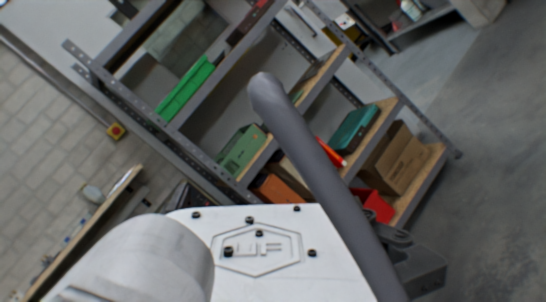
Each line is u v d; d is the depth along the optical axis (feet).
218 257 0.568
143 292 0.264
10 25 6.723
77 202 7.105
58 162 7.043
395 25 13.277
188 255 0.295
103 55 5.737
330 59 7.071
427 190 7.585
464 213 6.463
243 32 6.648
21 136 6.896
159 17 7.253
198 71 6.361
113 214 7.229
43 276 6.020
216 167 6.133
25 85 6.951
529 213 5.533
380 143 8.204
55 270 6.954
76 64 6.821
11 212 6.802
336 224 0.235
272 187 6.662
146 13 5.940
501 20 9.838
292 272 0.531
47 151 7.002
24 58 6.890
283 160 6.760
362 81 8.663
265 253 0.571
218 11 7.805
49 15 6.905
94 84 6.715
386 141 8.221
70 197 7.075
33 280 6.118
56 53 6.911
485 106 7.968
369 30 13.982
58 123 7.074
